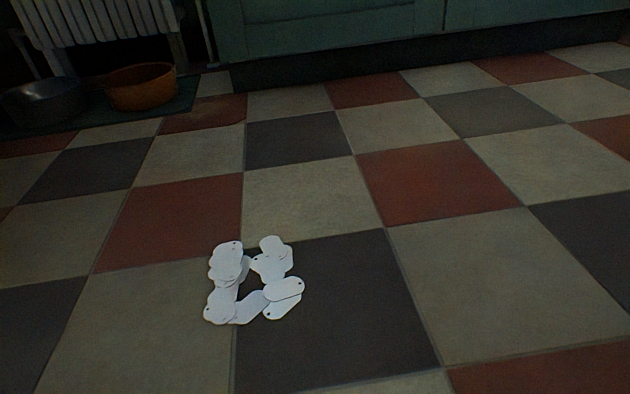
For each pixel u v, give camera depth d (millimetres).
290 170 650
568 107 734
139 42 1199
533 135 663
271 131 779
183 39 1209
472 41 967
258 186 621
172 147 766
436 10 856
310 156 681
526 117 718
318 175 629
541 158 604
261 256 485
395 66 981
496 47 983
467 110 766
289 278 451
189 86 1051
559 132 662
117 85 1013
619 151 598
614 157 587
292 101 897
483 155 627
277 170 655
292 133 762
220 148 742
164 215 582
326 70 966
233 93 980
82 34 1067
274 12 826
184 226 556
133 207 609
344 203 561
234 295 439
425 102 818
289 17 836
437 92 854
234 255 480
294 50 871
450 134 694
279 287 439
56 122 931
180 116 892
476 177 580
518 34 970
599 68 872
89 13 1035
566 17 959
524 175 572
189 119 873
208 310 427
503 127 696
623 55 922
